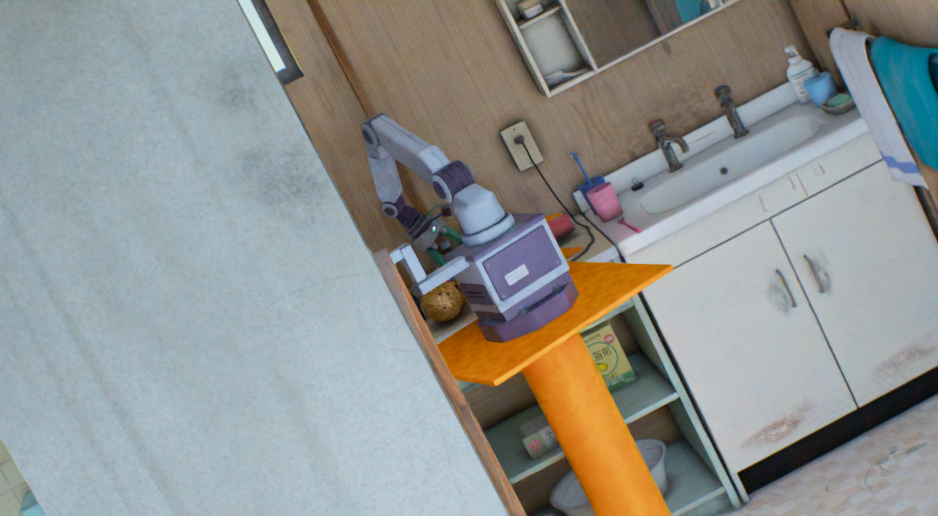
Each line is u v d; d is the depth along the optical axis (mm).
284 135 2555
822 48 5152
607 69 5238
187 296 2581
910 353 4977
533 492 5428
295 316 2602
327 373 2621
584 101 5247
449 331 4815
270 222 2575
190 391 2605
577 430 4431
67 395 2588
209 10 2514
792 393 4962
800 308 4922
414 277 4279
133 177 2543
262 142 2554
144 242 2561
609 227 5007
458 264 4312
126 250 2560
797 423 4977
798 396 4965
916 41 4295
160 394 2601
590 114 5256
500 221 4346
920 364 4986
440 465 2662
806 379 4959
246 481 2637
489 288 4302
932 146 4152
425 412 2646
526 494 5427
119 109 2525
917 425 4947
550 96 5102
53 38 2498
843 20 4804
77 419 2595
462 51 5186
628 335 5373
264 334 2602
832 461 4999
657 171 5286
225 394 2611
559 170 5275
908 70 4086
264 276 2587
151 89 2525
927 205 4914
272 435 2629
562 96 5238
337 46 5144
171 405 2606
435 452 2658
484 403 5364
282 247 2582
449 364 4411
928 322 4967
